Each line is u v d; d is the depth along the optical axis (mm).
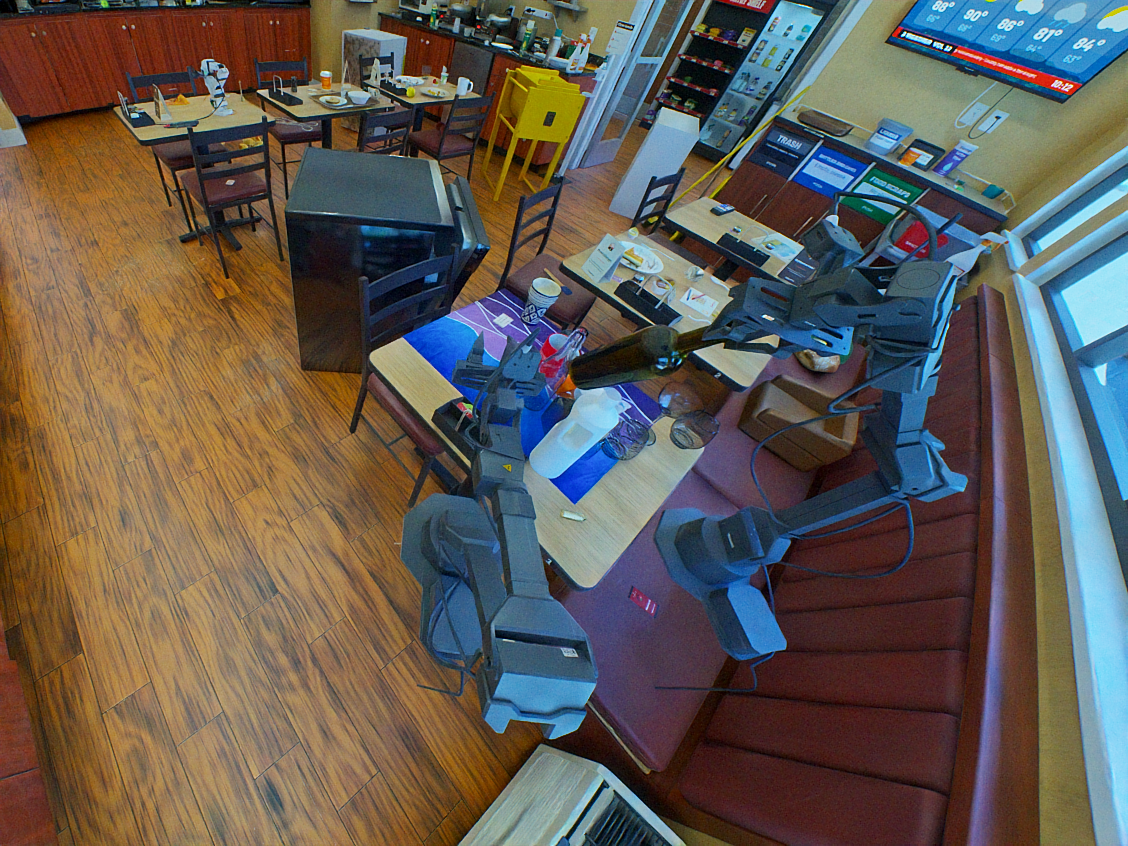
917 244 1691
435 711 1146
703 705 877
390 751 1078
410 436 1264
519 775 990
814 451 1203
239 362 1931
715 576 702
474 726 1130
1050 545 598
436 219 1310
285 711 1115
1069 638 480
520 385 609
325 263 1419
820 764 579
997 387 929
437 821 990
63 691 1082
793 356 1678
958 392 1046
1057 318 1077
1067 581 517
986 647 504
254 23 4058
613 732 838
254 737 1069
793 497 1204
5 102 3268
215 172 1890
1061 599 525
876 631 685
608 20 3172
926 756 468
